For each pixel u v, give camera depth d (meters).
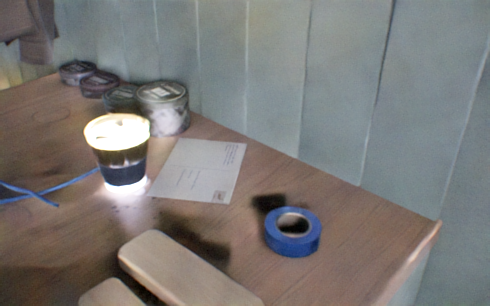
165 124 0.693
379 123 0.540
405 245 0.507
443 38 0.455
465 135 0.490
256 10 0.601
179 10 0.704
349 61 0.536
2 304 0.430
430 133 0.503
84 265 0.474
